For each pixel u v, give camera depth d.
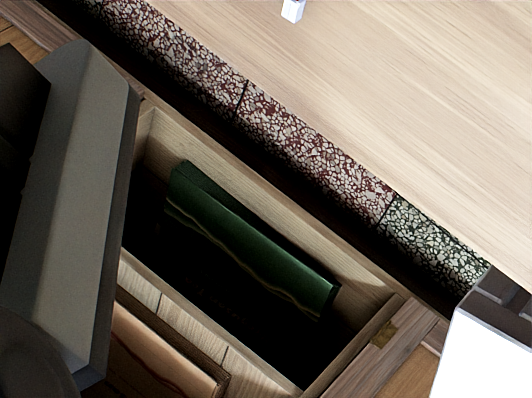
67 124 0.079
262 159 1.712
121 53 1.725
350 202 1.699
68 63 0.088
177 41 1.683
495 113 0.281
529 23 0.260
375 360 1.479
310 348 1.779
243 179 1.617
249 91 1.667
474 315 0.455
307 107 0.313
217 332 1.431
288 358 1.770
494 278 0.474
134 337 1.472
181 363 1.449
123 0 1.690
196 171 1.649
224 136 1.708
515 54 0.267
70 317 0.067
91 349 0.067
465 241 0.313
